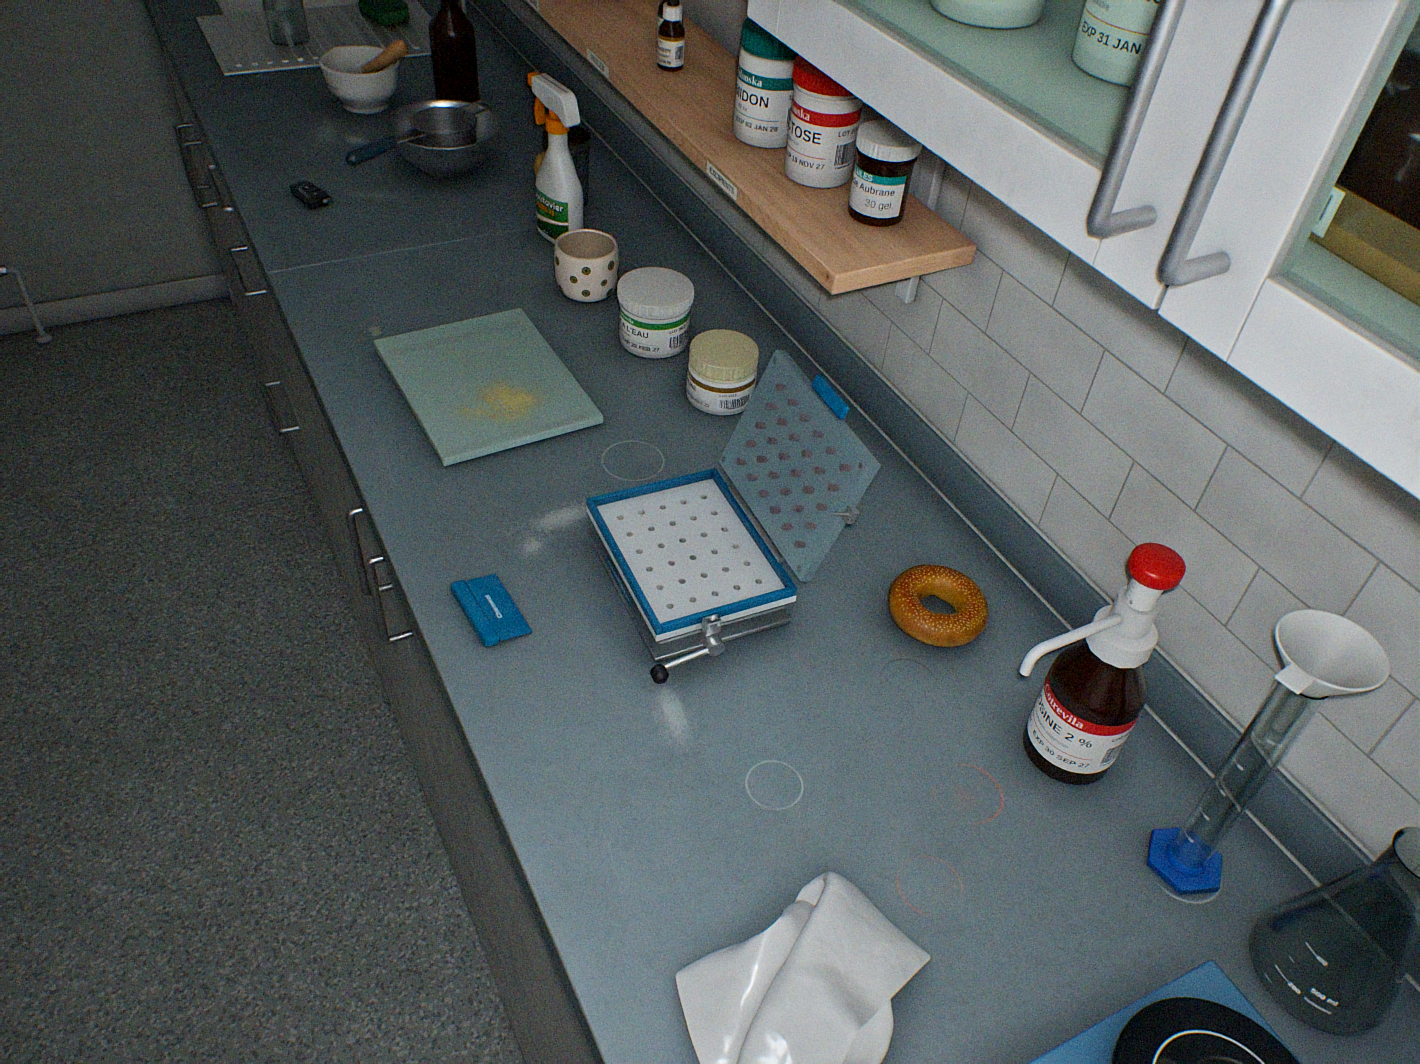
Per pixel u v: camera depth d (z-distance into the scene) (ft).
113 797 6.367
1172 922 3.017
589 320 4.944
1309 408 1.602
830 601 3.794
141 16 8.457
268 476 8.418
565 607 3.687
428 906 6.020
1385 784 2.890
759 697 3.470
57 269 9.338
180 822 6.282
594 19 4.887
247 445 8.658
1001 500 3.942
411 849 6.257
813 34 2.439
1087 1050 2.512
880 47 2.244
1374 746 2.887
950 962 2.887
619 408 4.495
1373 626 2.793
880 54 2.250
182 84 6.499
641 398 4.554
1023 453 3.803
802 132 3.756
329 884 6.073
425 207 5.574
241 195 5.521
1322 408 1.584
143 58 8.638
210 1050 5.417
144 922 5.852
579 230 5.052
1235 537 3.097
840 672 3.568
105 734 6.667
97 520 7.953
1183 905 3.056
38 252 9.187
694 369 4.427
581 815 3.121
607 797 3.169
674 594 3.558
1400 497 2.636
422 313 4.888
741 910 2.948
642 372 4.687
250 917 5.909
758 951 2.701
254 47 6.807
